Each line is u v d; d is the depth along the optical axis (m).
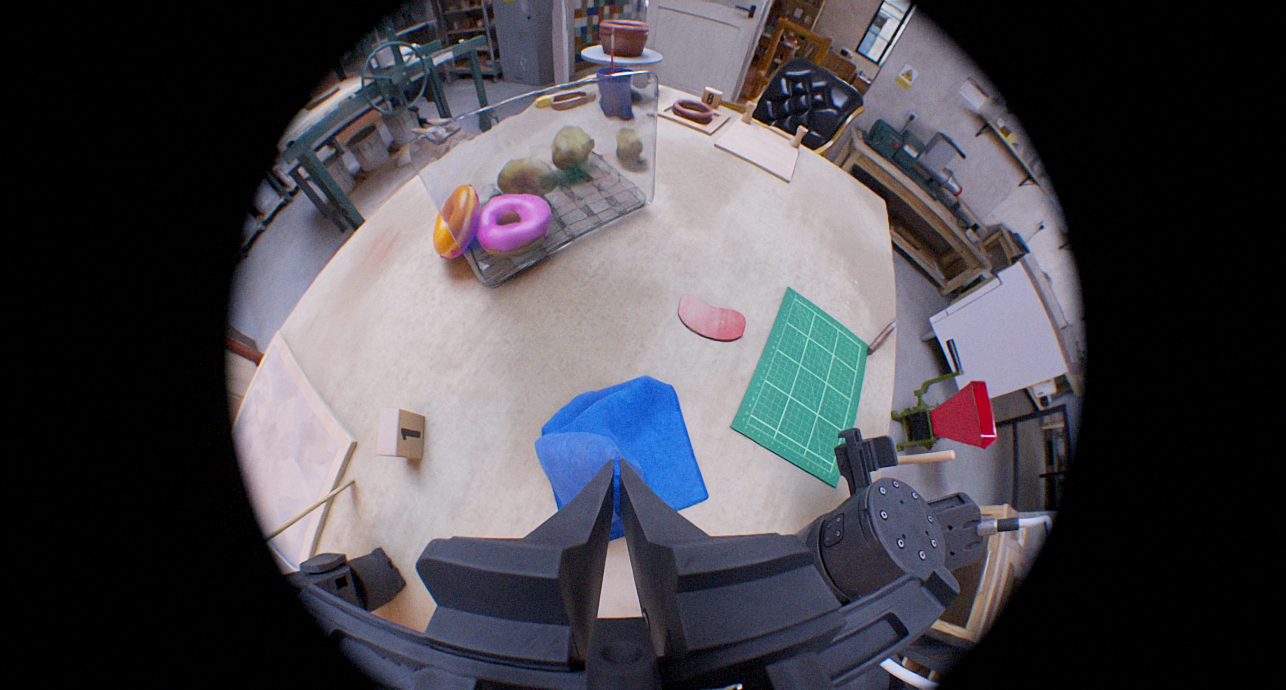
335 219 1.050
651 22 1.412
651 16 1.364
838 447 0.227
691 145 0.514
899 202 1.796
